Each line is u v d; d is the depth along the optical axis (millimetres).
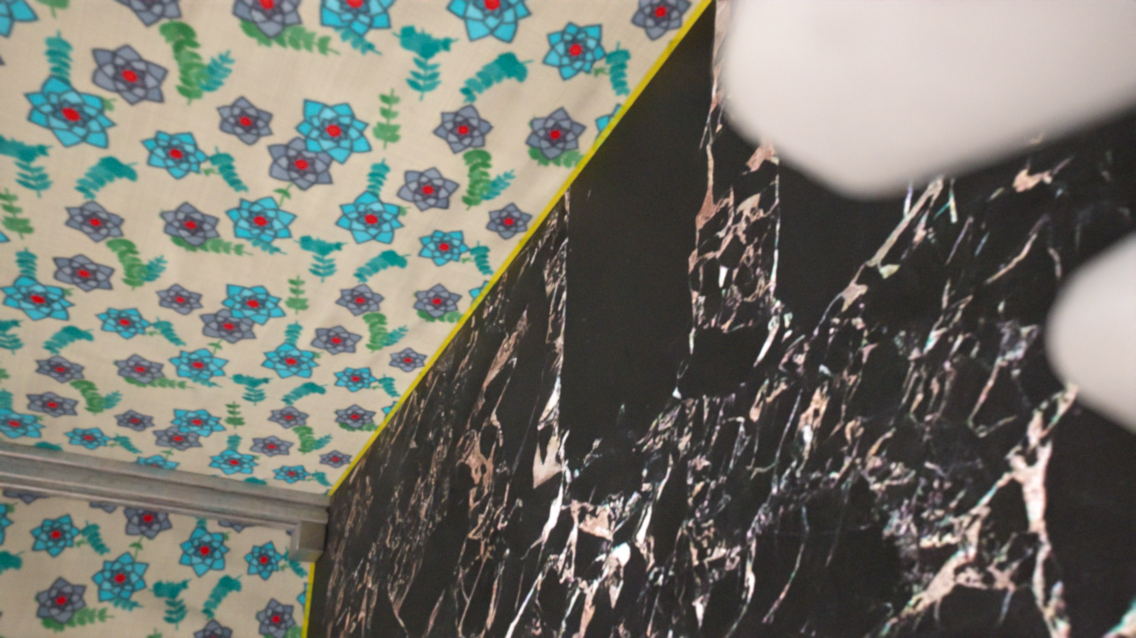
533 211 518
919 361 243
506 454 473
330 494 784
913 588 224
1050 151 226
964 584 212
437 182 491
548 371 456
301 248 523
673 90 422
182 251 515
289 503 764
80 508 686
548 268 496
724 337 327
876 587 234
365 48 417
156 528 709
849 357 267
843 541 249
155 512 716
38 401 622
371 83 433
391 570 583
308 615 734
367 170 479
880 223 272
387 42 415
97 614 646
